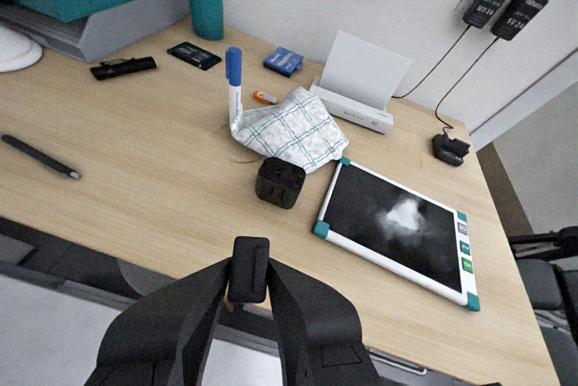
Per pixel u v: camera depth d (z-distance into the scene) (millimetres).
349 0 504
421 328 272
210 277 93
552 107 1425
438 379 902
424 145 508
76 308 212
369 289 284
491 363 269
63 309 209
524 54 493
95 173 280
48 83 341
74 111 324
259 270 109
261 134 339
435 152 489
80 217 247
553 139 1350
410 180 426
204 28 511
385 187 377
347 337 65
